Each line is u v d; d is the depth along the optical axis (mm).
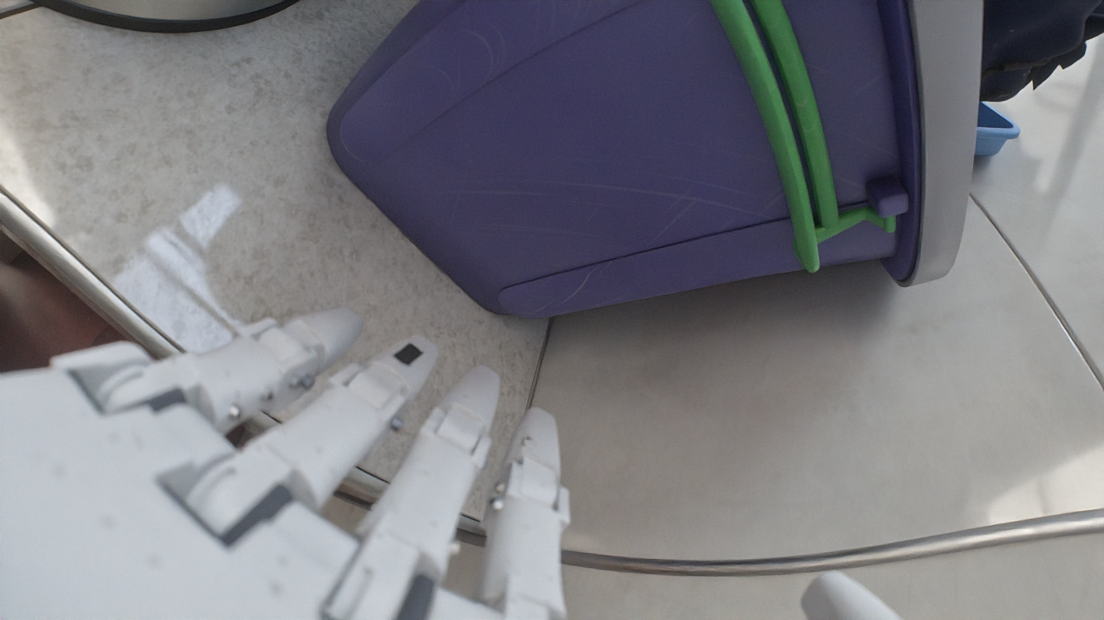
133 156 98
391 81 141
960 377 115
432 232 220
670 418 219
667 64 113
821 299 198
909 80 70
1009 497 73
